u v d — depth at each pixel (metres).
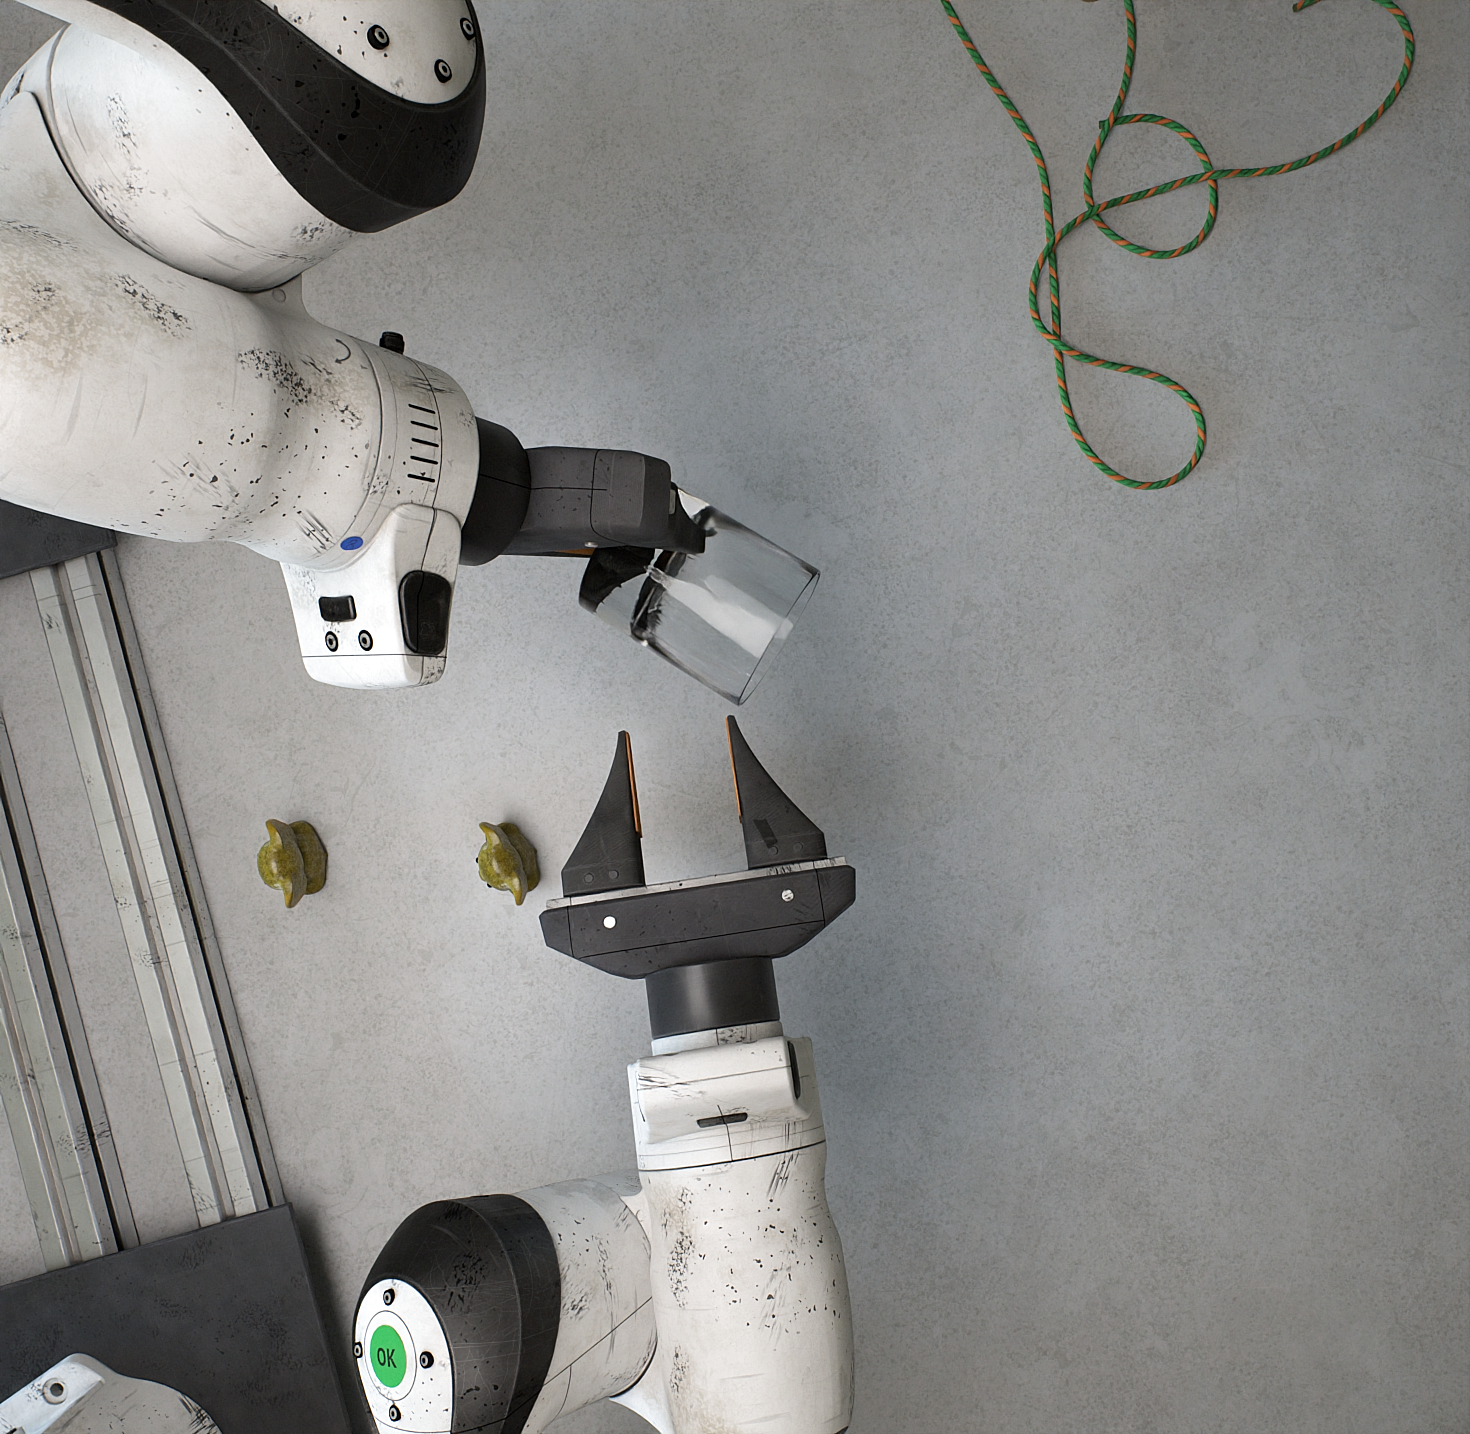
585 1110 0.815
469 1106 0.815
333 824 0.822
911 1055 0.817
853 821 0.822
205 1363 0.763
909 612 0.827
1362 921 0.820
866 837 0.822
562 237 0.836
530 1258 0.497
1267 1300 0.811
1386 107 0.835
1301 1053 0.817
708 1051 0.482
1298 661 0.826
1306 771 0.824
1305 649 0.827
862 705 0.825
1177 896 0.821
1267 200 0.838
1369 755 0.824
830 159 0.838
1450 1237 0.813
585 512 0.488
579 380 0.833
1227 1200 0.813
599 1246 0.530
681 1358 0.500
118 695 0.784
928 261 0.836
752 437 0.831
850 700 0.825
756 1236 0.503
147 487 0.368
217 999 0.801
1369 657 0.826
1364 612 0.828
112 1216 0.796
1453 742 0.824
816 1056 0.816
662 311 0.834
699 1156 0.511
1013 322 0.834
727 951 0.558
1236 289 0.835
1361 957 0.819
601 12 0.842
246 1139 0.783
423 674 0.451
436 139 0.357
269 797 0.822
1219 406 0.832
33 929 0.792
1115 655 0.826
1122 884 0.821
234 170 0.350
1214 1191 0.814
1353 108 0.840
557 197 0.837
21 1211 0.812
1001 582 0.828
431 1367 0.469
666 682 0.825
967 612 0.827
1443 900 0.821
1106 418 0.832
